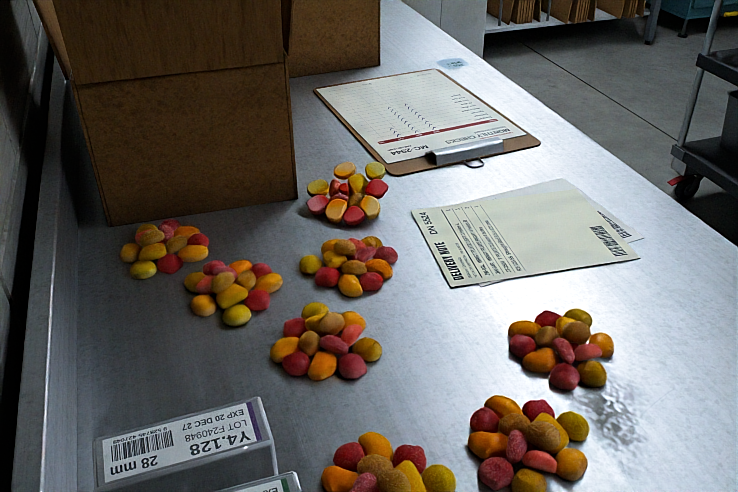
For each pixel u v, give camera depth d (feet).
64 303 1.957
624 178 2.841
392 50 4.134
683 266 2.340
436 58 4.016
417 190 2.770
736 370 1.934
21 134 2.545
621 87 11.497
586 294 2.220
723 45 13.253
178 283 2.282
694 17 13.337
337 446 1.731
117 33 2.158
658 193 2.740
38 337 1.681
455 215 2.600
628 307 2.165
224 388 1.895
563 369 1.889
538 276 2.300
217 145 2.501
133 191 2.509
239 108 2.446
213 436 1.137
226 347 2.029
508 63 12.438
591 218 2.577
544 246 2.429
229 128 2.477
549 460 1.624
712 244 2.446
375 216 2.540
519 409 1.786
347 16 3.698
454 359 1.982
